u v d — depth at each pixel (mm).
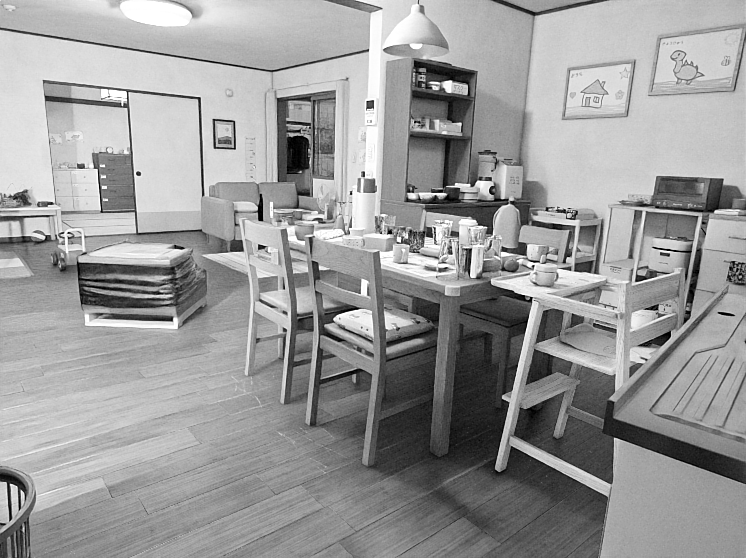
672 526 654
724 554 620
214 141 7435
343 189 6682
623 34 3832
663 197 3412
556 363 3000
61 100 8869
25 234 6222
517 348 3222
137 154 6869
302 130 9530
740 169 3370
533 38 4401
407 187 3625
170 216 7310
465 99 3731
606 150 4033
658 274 3407
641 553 686
